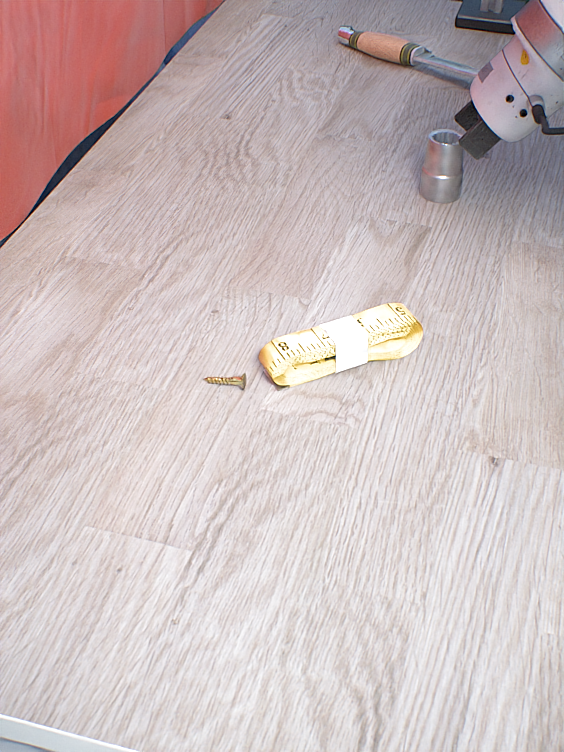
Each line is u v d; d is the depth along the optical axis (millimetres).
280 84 1001
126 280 759
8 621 536
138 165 882
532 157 906
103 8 887
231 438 639
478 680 516
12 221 800
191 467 620
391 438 642
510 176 881
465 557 574
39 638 529
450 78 1018
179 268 772
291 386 675
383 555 574
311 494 606
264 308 737
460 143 809
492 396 673
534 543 582
